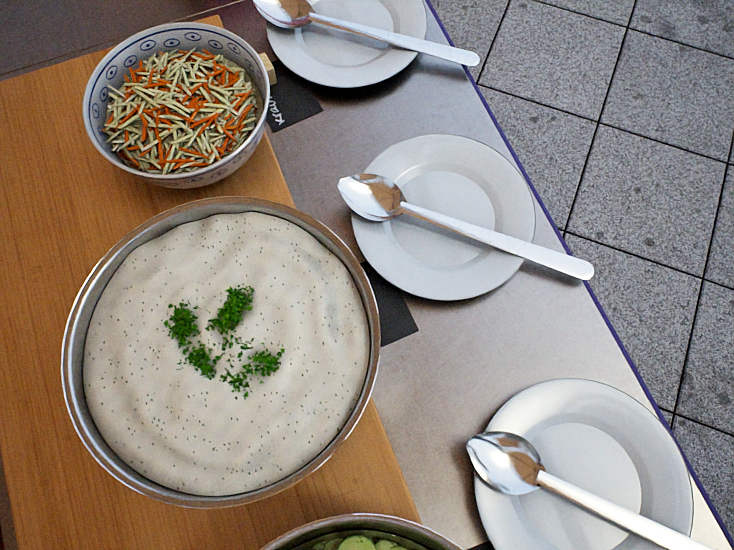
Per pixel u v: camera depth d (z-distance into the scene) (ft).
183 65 2.149
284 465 1.602
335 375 1.681
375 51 2.637
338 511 1.848
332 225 2.367
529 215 2.309
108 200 2.227
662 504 1.958
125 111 2.069
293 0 2.652
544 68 6.144
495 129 2.518
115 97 2.097
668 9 6.406
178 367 1.679
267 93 2.030
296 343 1.714
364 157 2.474
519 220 2.311
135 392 1.662
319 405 1.657
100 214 2.207
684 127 5.889
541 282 2.279
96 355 1.722
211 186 2.245
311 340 1.724
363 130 2.519
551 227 2.359
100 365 1.710
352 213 2.313
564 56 6.196
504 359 2.176
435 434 2.085
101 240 2.170
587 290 2.322
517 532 1.932
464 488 2.023
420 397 2.130
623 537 1.949
